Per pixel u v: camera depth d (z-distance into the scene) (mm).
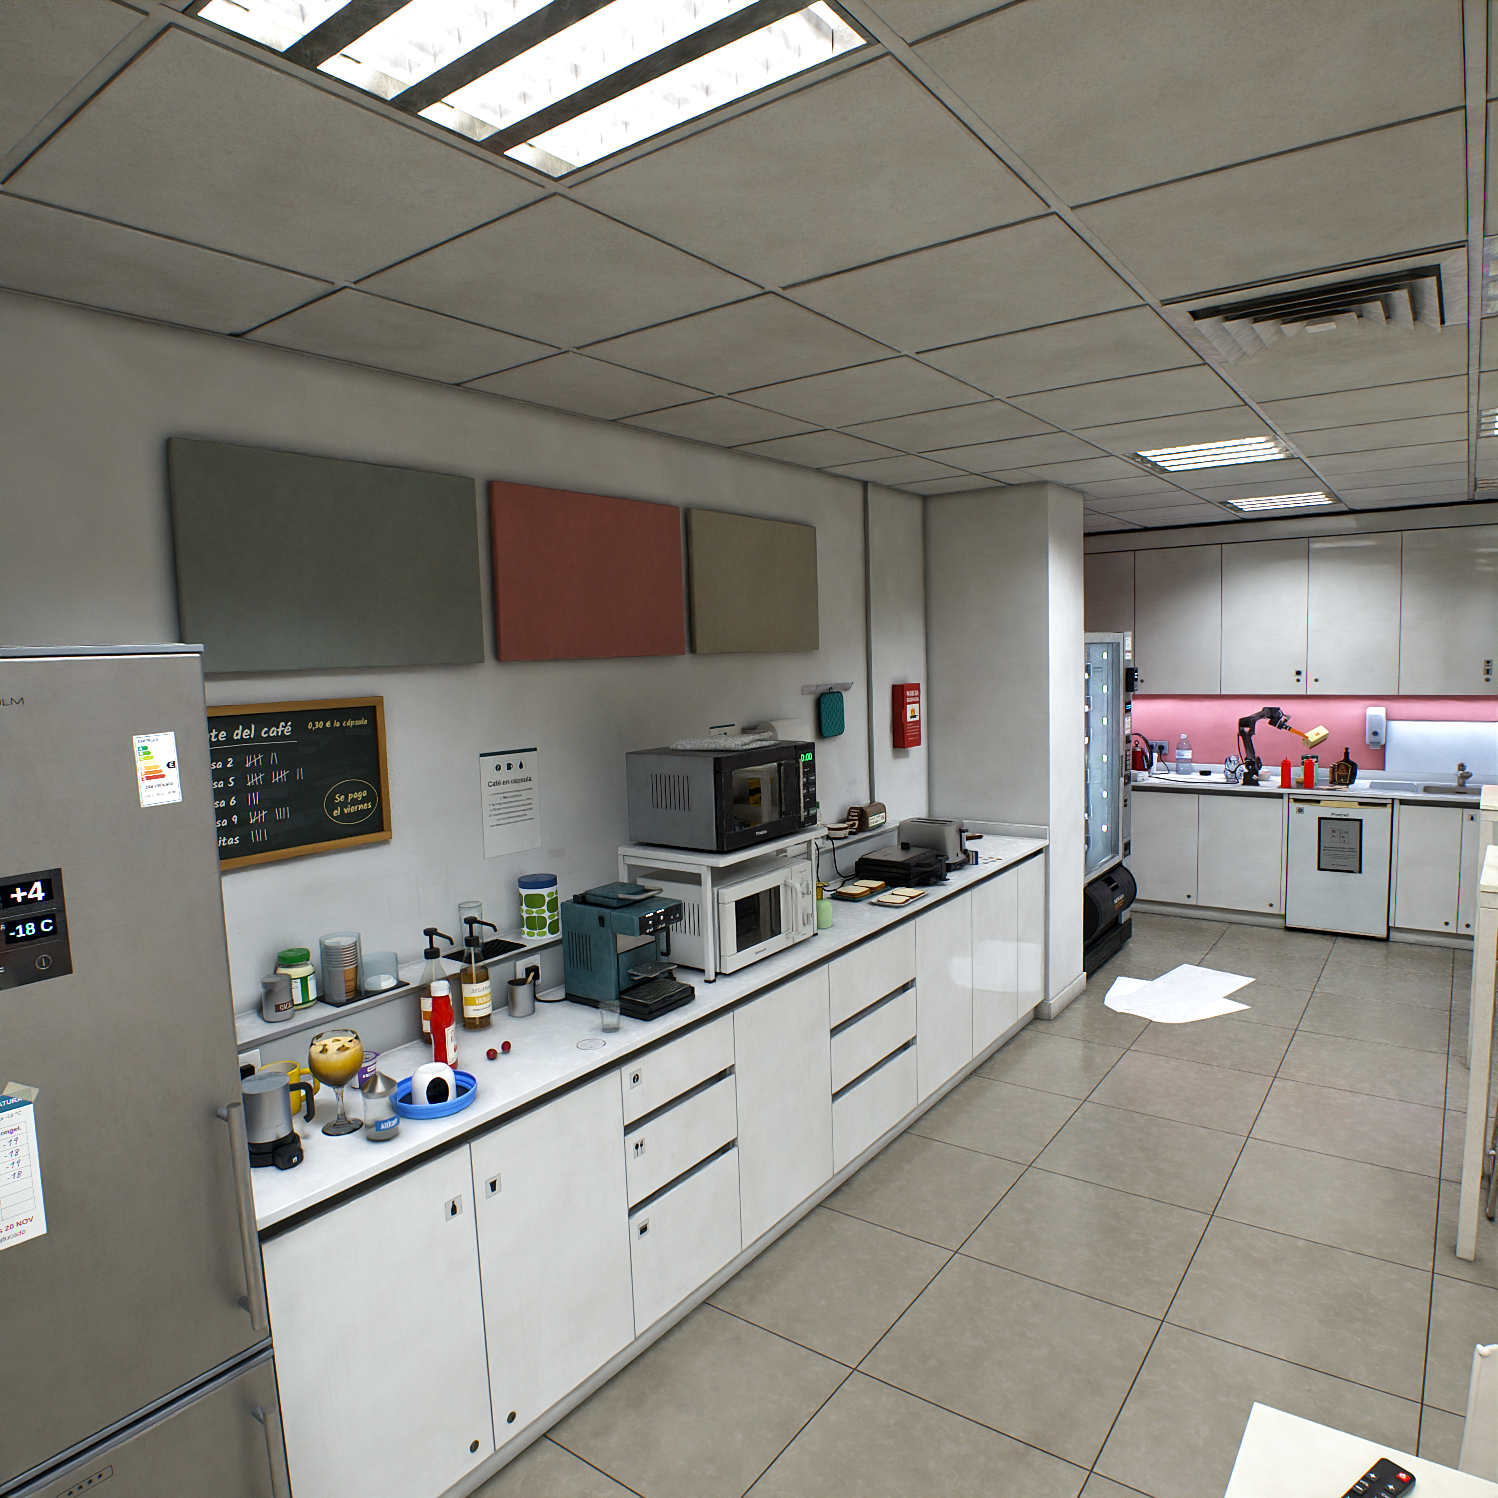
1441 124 1382
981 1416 2299
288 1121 1871
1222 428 3475
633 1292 2462
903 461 3974
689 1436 2271
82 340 1938
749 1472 2160
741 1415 2332
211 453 2122
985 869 4127
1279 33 1170
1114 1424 2253
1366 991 4966
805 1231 3095
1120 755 5683
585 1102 2308
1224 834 6227
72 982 1354
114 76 1186
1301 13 1130
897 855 3945
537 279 1921
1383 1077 3985
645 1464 2191
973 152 1468
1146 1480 2087
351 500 2397
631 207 1624
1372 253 1874
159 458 2069
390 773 2553
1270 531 6151
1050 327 2315
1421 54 1209
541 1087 2170
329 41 1147
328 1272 1785
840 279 1976
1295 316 2255
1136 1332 2563
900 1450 2207
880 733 4632
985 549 4748
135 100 1230
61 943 1340
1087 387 2875
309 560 2316
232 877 2229
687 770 2839
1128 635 5735
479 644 2724
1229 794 6234
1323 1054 4239
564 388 2724
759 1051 2871
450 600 2642
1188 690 6529
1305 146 1467
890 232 1755
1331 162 1503
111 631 2007
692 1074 2625
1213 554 6354
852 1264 2916
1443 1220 2974
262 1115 1831
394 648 2509
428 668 2636
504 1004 2663
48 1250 1332
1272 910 6102
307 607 2316
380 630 2475
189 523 2091
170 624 2102
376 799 2510
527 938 2817
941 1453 2193
